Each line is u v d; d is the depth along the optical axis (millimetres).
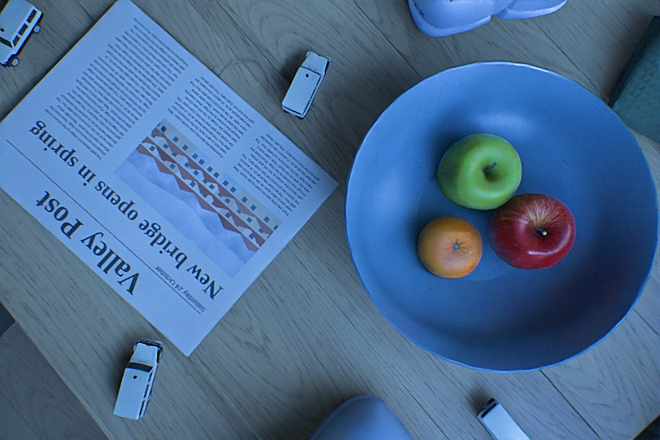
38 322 571
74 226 574
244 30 605
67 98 588
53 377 848
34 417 842
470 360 491
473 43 604
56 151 582
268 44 604
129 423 560
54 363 567
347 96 597
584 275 547
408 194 574
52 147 583
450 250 527
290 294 574
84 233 573
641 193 510
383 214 563
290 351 568
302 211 576
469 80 531
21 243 580
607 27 605
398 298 540
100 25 596
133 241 572
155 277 568
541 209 510
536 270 565
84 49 593
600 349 568
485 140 517
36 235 581
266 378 565
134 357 549
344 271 577
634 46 603
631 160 512
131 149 582
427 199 578
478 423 560
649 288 575
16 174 580
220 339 569
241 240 572
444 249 526
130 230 573
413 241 571
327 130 594
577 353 484
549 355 494
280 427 560
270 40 604
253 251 571
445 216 576
